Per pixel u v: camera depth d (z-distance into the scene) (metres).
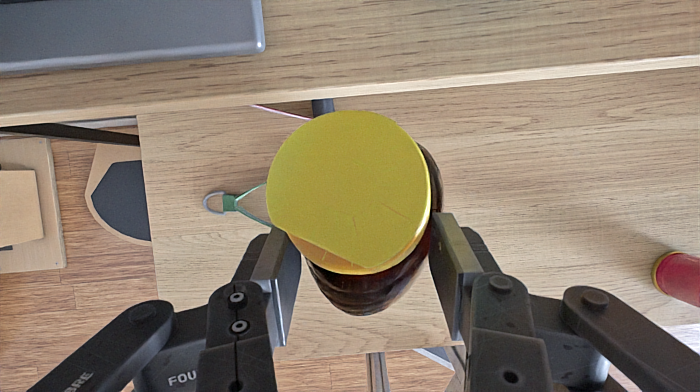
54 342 1.470
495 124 0.557
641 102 0.556
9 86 0.196
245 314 0.082
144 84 0.196
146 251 1.451
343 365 1.483
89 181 1.413
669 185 0.564
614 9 0.196
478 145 0.558
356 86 0.198
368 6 0.195
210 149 0.556
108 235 1.447
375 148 0.098
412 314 0.573
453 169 0.560
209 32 0.183
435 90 0.553
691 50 0.197
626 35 0.197
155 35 0.183
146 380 0.082
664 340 0.072
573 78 0.553
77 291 1.459
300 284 0.569
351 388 1.489
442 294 0.114
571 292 0.085
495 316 0.079
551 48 0.197
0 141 1.399
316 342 0.574
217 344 0.074
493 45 0.196
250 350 0.066
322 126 0.102
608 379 0.087
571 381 0.085
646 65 0.207
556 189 0.563
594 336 0.076
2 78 0.196
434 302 0.572
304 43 0.196
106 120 1.350
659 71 0.554
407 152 0.096
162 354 0.080
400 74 0.197
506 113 0.556
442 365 1.486
